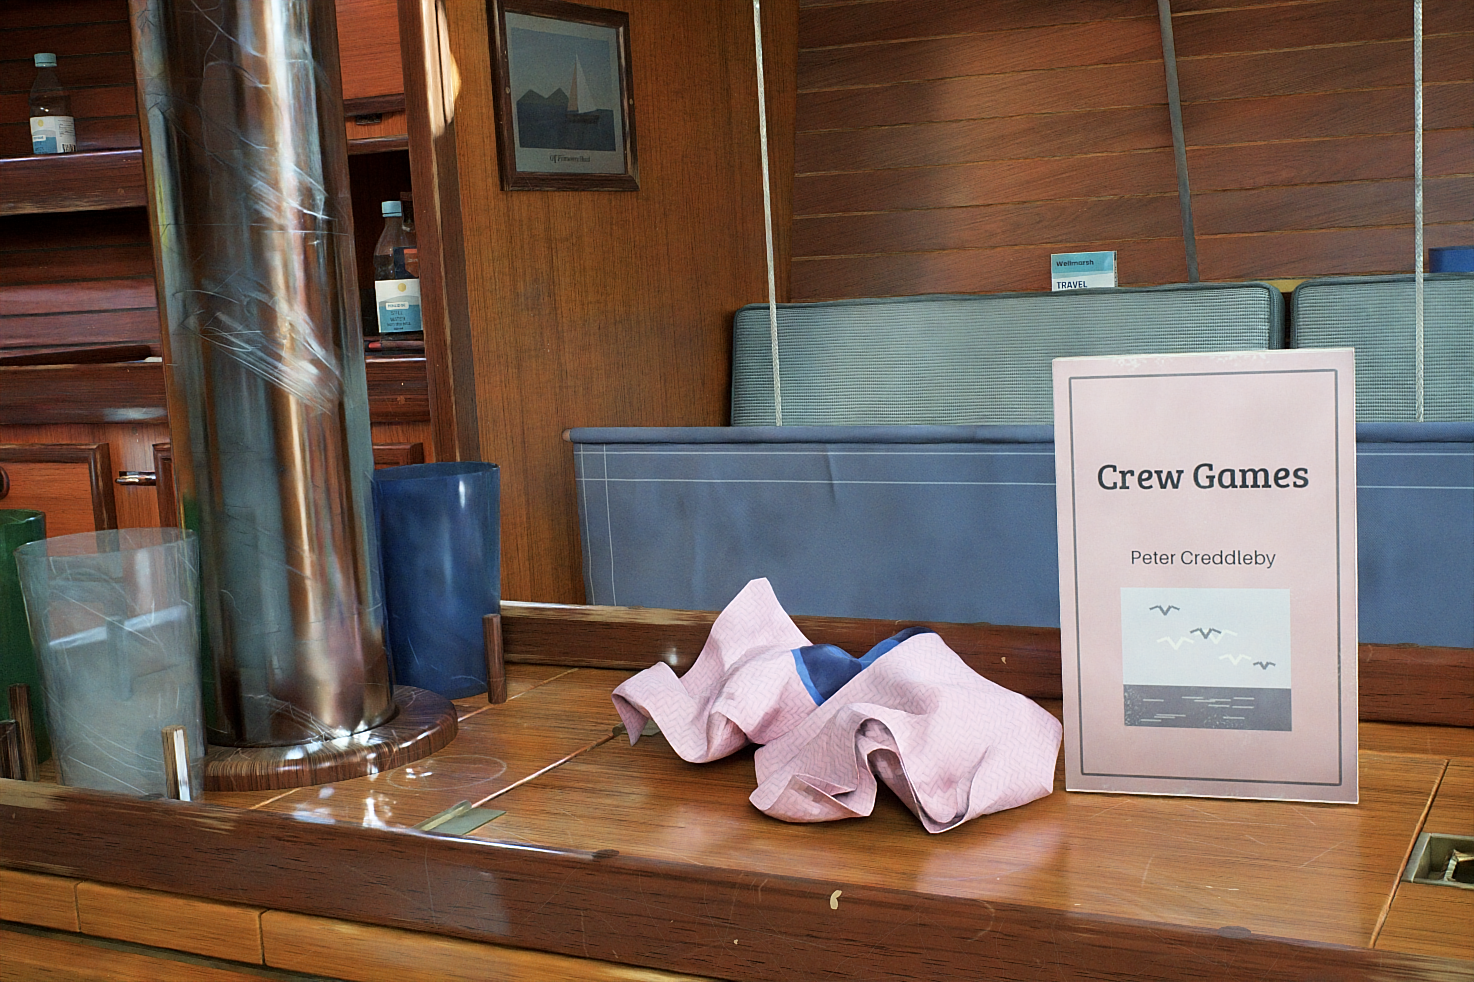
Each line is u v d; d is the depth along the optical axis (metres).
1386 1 2.398
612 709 0.875
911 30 2.615
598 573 2.028
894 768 0.661
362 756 0.783
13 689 0.794
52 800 0.664
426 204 1.900
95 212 2.919
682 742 0.749
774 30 2.606
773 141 2.608
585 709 0.878
